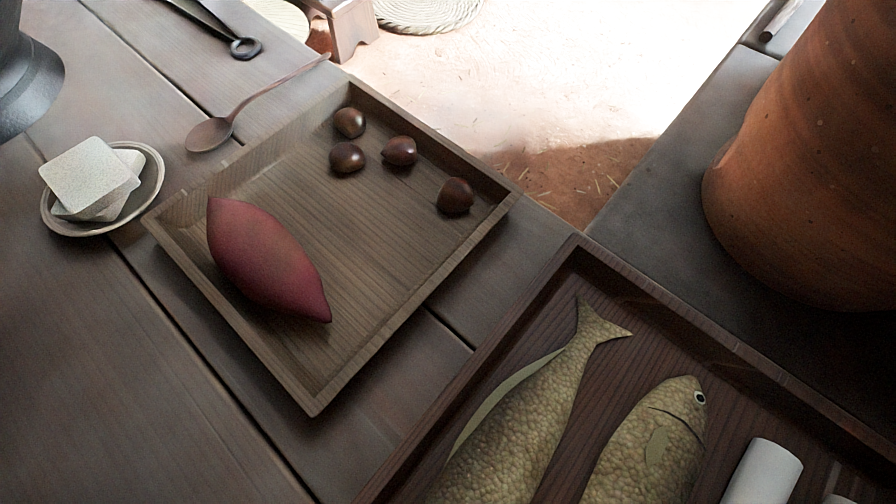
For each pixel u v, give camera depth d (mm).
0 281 299
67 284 298
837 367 303
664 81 993
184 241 295
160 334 279
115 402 258
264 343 247
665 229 362
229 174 318
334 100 359
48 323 283
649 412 232
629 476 215
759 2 1148
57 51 427
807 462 232
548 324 272
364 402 257
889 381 298
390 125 356
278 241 257
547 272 268
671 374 256
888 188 212
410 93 978
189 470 239
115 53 425
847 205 235
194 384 263
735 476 220
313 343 267
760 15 515
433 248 300
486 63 1029
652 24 1103
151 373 266
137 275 309
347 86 362
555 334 269
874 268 250
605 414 245
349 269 292
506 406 235
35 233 319
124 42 456
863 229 236
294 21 874
